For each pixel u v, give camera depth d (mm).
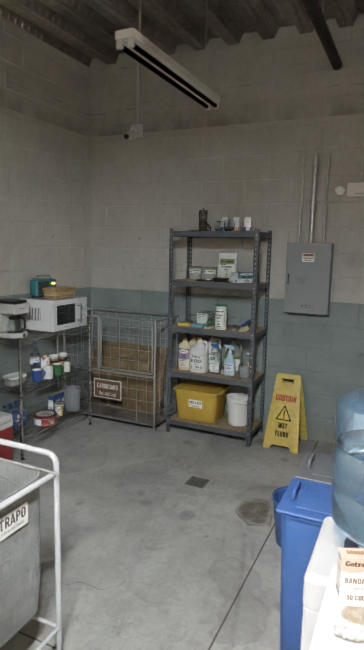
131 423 4681
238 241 4427
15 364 4260
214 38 4292
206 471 3706
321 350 4239
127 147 4775
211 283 4136
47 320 4098
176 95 4502
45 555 2662
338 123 3962
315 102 4012
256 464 3846
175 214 4651
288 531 1756
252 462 3880
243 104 4258
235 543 2807
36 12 3728
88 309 5069
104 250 5028
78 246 4922
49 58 4333
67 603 2308
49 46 4321
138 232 4839
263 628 2181
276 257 4302
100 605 2300
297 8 3574
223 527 2966
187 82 3111
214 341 4487
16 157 4078
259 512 3143
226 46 4258
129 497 3297
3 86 3893
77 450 4037
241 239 4413
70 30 4076
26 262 4280
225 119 4342
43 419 4106
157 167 4669
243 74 4226
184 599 2351
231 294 4516
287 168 4170
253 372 4099
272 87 4139
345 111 3927
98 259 5072
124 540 2813
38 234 4387
